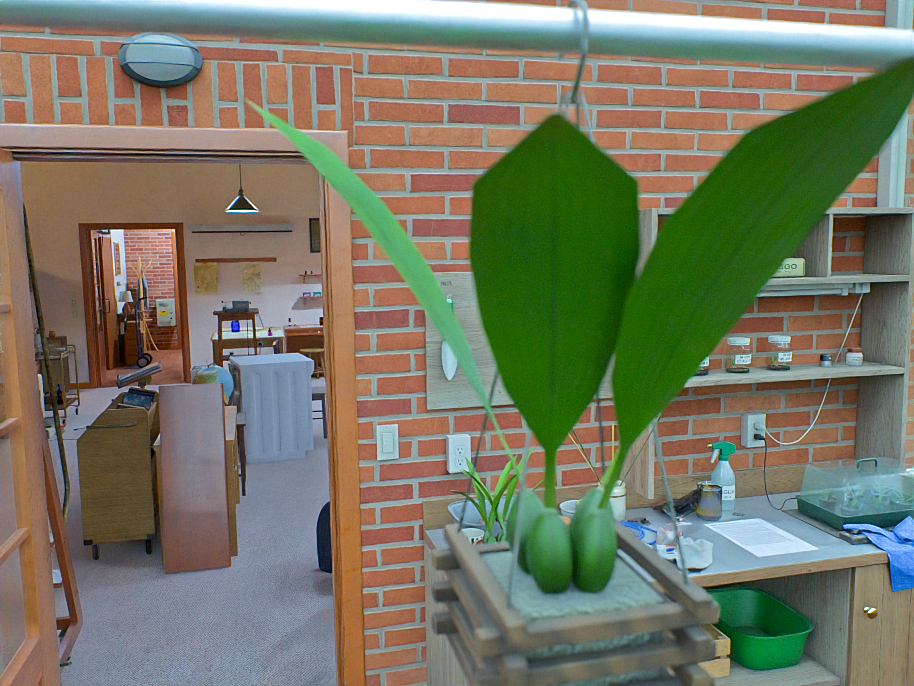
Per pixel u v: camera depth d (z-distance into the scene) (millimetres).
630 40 465
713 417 2873
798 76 2801
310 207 11629
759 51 488
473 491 2675
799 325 2917
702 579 2229
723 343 2847
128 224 11029
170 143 2302
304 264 11699
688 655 479
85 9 393
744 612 2797
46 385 10625
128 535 4788
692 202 325
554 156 313
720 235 345
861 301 2974
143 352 13440
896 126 304
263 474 6636
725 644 2457
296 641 3761
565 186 330
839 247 2925
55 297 10916
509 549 565
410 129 2485
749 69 2755
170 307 15393
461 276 2560
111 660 3611
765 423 2927
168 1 400
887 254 2837
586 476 2771
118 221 11007
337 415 2512
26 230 3104
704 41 476
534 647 452
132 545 5048
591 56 2606
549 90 2582
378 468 2585
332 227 2443
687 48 477
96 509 4726
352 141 2445
